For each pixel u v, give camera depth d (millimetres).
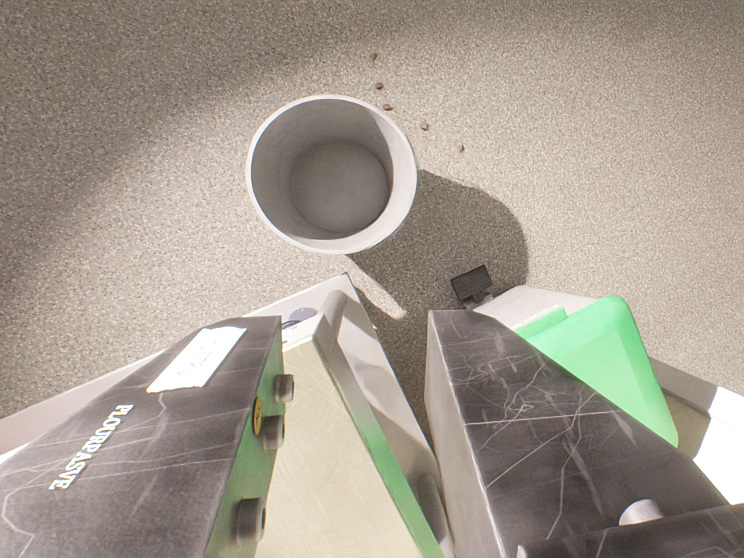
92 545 51
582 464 73
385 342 1147
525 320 886
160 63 988
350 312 961
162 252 995
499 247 1236
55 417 804
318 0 1086
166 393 77
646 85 1372
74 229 944
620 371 778
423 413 1179
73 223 943
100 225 958
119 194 968
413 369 1170
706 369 1455
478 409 82
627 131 1353
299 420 268
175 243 1002
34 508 55
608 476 71
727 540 54
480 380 91
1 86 900
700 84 1433
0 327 906
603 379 768
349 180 1111
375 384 978
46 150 927
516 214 1250
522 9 1247
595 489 68
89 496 57
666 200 1399
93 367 957
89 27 946
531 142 1260
